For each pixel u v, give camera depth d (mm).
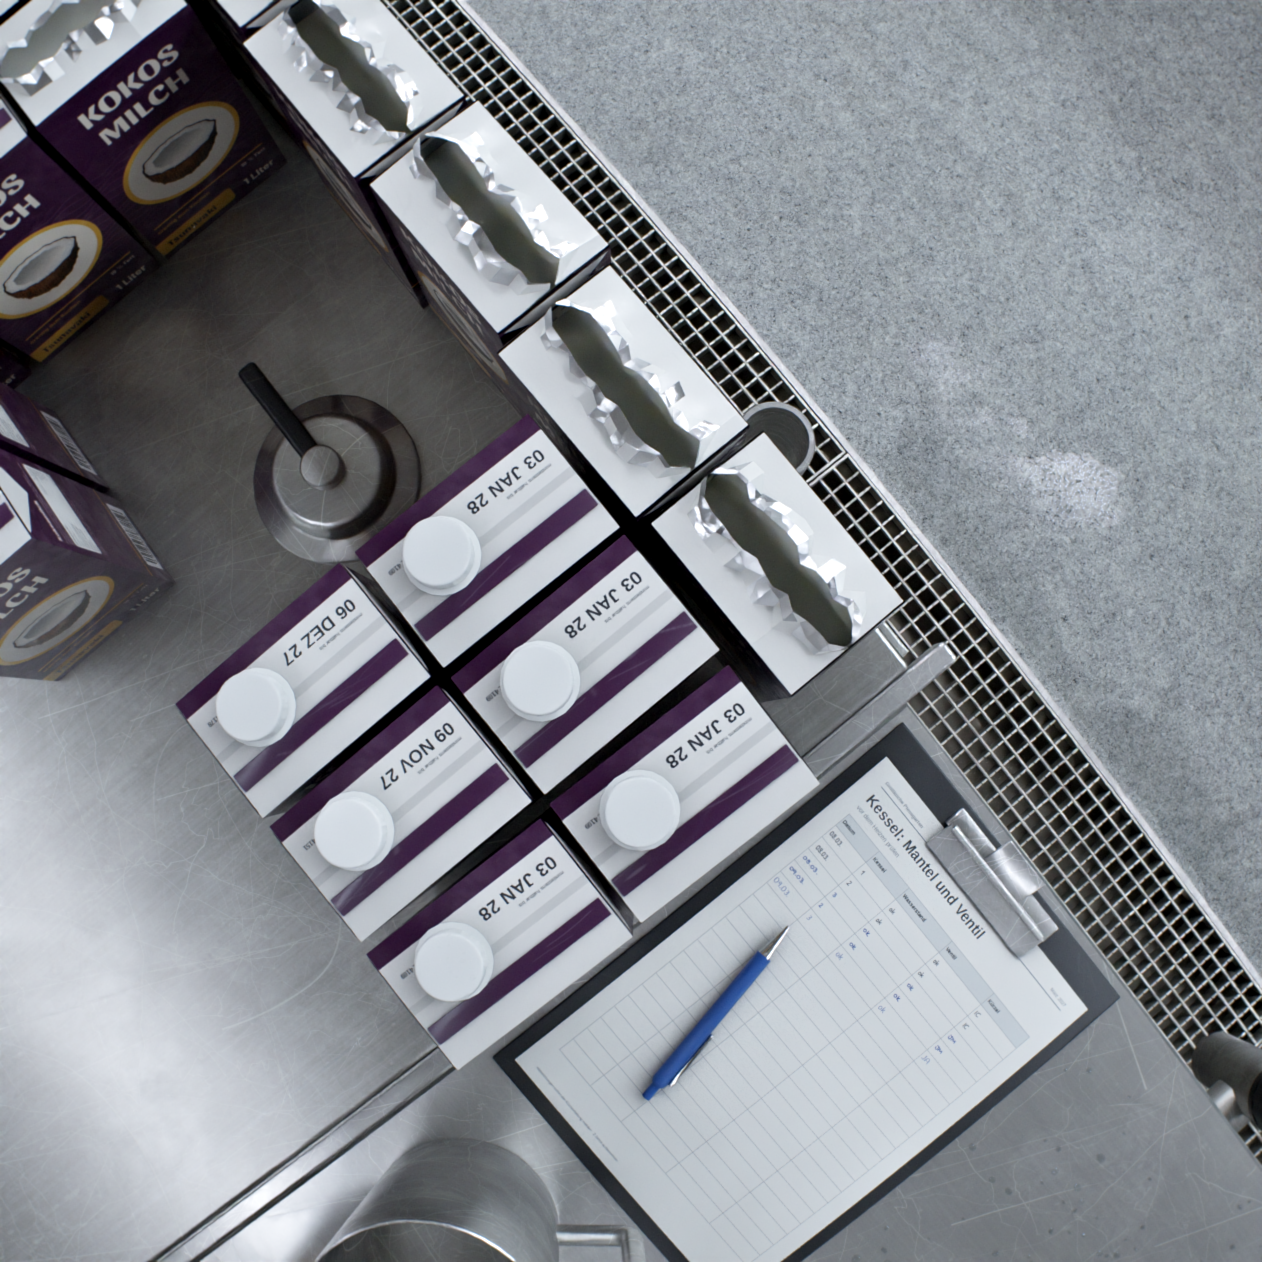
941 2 1773
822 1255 796
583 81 1765
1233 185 1757
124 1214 732
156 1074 738
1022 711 1771
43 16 567
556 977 549
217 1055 738
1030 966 802
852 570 557
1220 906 1698
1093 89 1765
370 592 572
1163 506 1730
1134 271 1749
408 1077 779
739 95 1763
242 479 758
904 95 1764
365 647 557
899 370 1740
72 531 626
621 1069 798
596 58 1767
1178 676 1716
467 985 533
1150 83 1766
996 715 1839
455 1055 547
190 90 636
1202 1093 801
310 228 767
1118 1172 798
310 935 743
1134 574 1724
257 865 745
